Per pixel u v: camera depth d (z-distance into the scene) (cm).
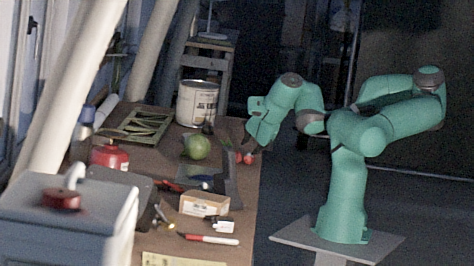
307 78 1157.4
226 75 758.5
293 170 786.4
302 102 388.3
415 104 369.4
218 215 341.3
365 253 358.6
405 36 709.1
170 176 386.1
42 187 226.9
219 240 320.8
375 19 710.0
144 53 500.1
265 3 913.8
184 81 469.7
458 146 713.0
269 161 804.1
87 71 255.7
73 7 441.1
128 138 425.1
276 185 743.1
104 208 218.0
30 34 385.8
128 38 672.2
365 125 358.6
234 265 304.7
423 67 379.6
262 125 400.3
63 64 255.4
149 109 487.2
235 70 924.1
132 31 673.9
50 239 209.4
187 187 375.1
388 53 711.5
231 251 315.9
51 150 258.4
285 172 778.7
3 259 211.1
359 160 370.2
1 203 213.5
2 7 323.9
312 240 366.6
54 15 430.5
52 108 256.7
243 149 435.5
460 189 782.7
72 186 222.0
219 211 341.1
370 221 684.0
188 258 306.4
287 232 372.3
